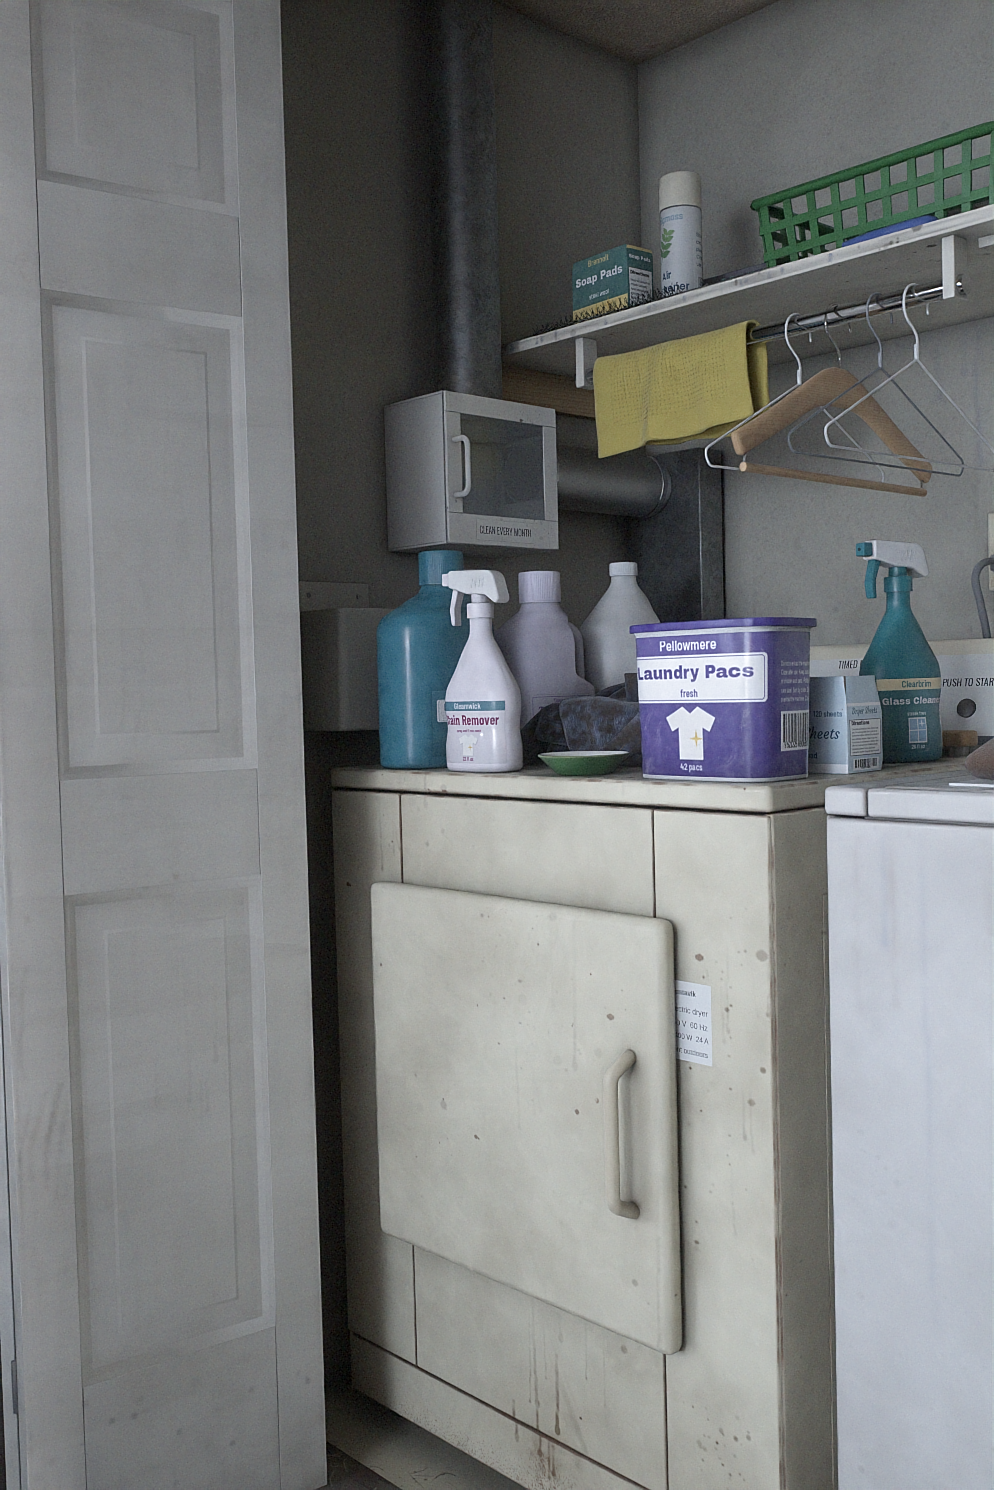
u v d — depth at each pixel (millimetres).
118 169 1566
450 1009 1694
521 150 2274
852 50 2156
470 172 2045
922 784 1332
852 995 1337
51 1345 1536
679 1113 1477
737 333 1852
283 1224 1700
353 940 1886
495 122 2233
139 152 1578
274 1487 1699
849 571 2201
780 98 2255
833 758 1518
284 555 1687
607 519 2427
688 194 2096
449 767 1743
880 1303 1329
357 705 1903
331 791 2020
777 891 1384
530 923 1585
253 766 1669
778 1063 1388
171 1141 1619
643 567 2418
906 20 2087
